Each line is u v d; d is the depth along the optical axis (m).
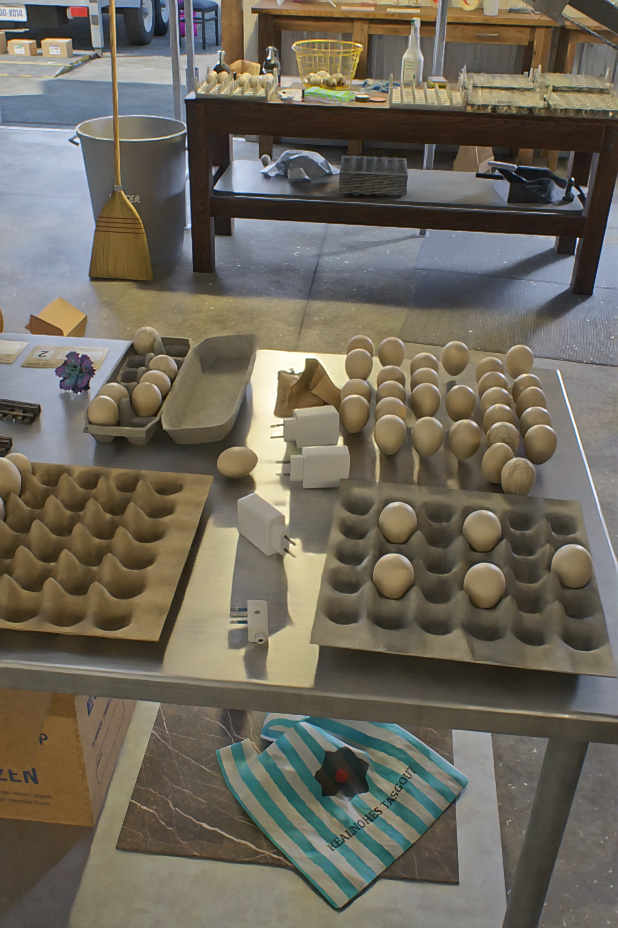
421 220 3.950
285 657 0.904
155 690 0.886
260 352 1.497
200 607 0.964
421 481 1.182
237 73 4.183
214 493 1.145
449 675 0.890
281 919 1.291
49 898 1.308
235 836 1.399
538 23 5.355
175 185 4.111
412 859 1.374
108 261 4.035
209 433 1.203
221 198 3.982
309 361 1.344
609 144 3.703
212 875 1.345
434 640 0.899
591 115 3.699
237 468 1.148
